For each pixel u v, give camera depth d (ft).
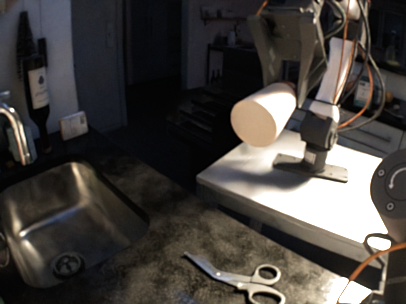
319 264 4.793
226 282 1.339
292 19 1.052
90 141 2.749
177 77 17.384
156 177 2.227
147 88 15.053
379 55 20.323
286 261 1.477
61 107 2.915
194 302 1.227
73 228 2.487
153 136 9.660
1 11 1.180
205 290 1.299
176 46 16.250
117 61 9.177
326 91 1.919
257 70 5.945
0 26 1.999
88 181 2.613
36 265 1.974
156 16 14.366
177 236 1.654
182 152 8.710
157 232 1.675
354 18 1.761
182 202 1.959
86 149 2.592
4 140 2.452
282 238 5.501
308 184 2.030
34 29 2.321
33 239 2.250
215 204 2.233
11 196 2.125
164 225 1.737
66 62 2.770
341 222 1.633
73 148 2.599
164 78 16.740
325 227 1.600
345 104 4.235
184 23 11.020
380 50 20.104
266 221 1.870
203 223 1.772
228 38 11.760
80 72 8.253
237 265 1.460
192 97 6.418
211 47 11.902
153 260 1.466
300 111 4.965
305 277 1.360
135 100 13.162
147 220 1.828
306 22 0.982
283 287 1.309
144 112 11.725
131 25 13.444
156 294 1.256
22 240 2.192
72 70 2.866
